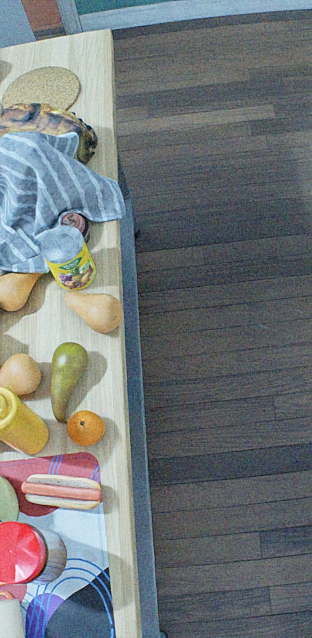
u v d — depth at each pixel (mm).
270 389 1813
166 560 1624
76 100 1265
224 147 2253
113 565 837
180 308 1970
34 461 920
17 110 1124
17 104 1133
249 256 2027
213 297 1974
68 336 1011
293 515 1638
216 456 1742
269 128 2274
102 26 2645
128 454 926
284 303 1935
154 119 2361
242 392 1820
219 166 2214
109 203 1095
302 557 1582
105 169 1164
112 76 1296
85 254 987
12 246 1067
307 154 2196
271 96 2352
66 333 1014
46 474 909
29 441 866
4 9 2132
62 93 1267
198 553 1623
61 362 927
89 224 1109
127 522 864
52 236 983
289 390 1805
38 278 1055
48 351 1003
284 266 1995
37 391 973
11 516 847
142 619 1335
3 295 993
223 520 1656
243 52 2492
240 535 1632
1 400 782
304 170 2164
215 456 1742
